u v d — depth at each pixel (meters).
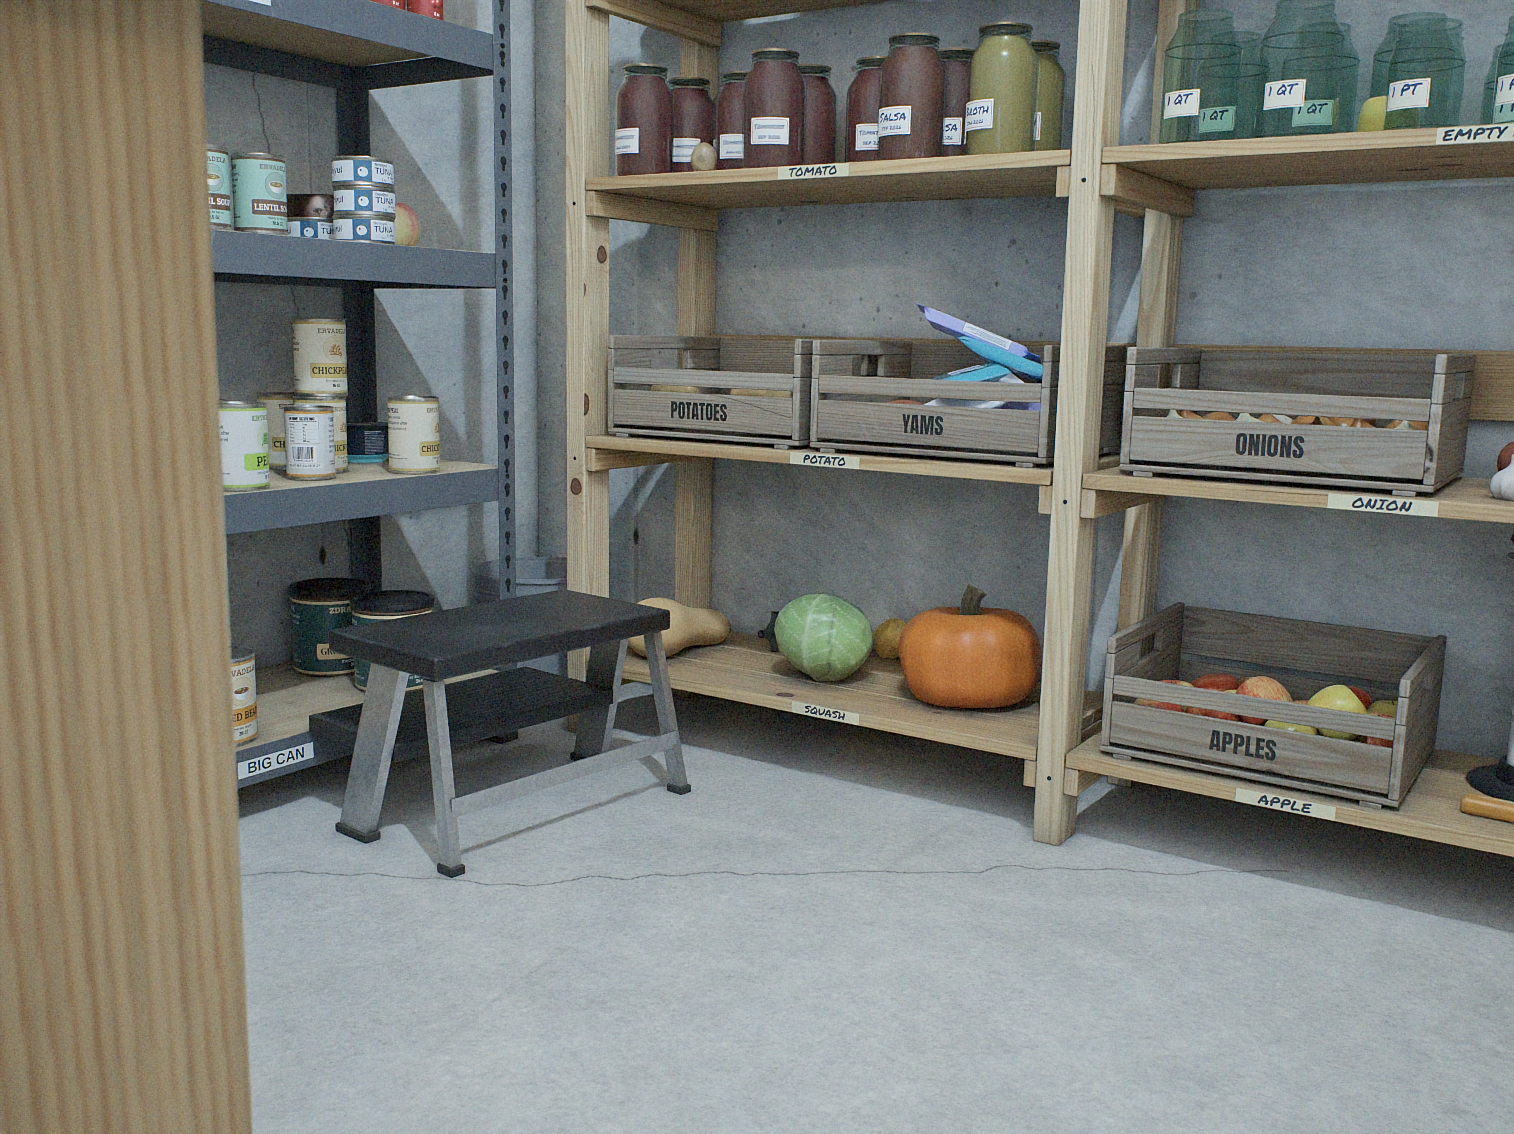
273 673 2.178
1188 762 1.709
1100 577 2.097
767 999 1.372
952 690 1.943
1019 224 2.096
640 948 1.479
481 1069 1.231
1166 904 1.624
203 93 0.303
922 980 1.419
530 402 2.683
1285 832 1.872
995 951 1.490
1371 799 1.591
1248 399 1.610
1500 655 1.803
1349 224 1.838
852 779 2.057
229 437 1.742
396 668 1.692
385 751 1.732
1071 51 2.017
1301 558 1.928
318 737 1.889
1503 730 1.813
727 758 2.146
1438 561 1.830
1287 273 1.890
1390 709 1.757
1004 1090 1.215
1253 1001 1.389
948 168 1.764
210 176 1.665
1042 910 1.599
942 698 1.954
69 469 0.286
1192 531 2.009
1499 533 1.786
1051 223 2.068
